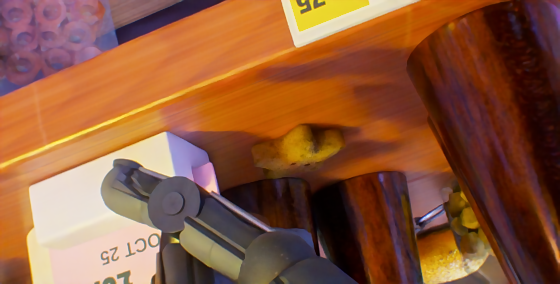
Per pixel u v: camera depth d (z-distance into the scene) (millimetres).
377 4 225
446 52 239
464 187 304
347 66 252
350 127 309
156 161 259
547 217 221
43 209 271
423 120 324
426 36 246
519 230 225
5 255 351
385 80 272
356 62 251
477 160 235
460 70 236
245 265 166
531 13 234
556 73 231
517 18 233
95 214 262
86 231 266
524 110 226
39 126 256
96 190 265
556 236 219
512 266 232
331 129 302
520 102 227
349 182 375
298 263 162
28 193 284
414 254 376
